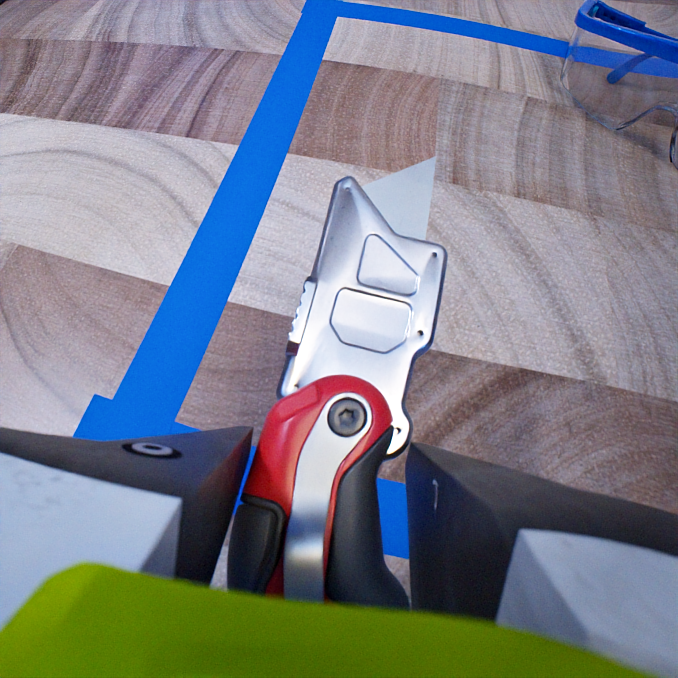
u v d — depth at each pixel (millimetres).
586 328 175
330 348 104
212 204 261
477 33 327
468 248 216
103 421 196
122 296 234
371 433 88
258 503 87
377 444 87
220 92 322
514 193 230
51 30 424
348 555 78
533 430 156
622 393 154
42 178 298
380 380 99
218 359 206
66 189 288
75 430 195
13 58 404
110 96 340
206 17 391
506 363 177
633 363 160
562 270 196
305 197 254
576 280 191
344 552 78
